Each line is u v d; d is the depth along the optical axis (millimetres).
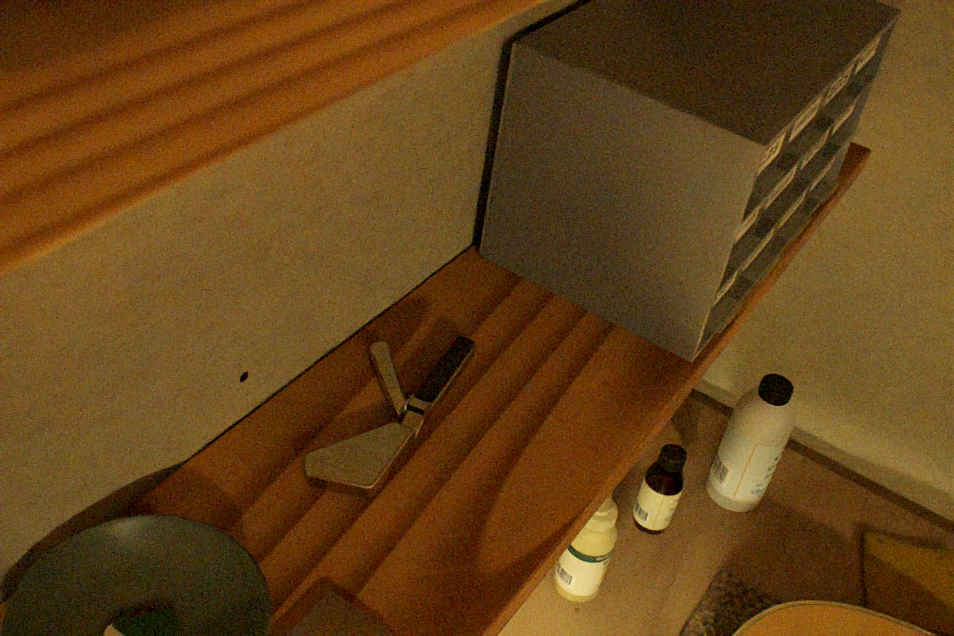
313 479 491
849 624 784
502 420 550
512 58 578
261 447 512
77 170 95
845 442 1145
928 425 1077
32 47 89
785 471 1065
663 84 557
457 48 549
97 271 392
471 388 566
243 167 440
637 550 957
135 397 446
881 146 967
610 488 536
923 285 1008
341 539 475
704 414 1116
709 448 1076
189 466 496
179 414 480
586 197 594
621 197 581
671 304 596
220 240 449
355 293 573
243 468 499
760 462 964
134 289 415
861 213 1010
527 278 649
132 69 95
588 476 526
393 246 586
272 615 438
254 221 464
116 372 428
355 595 452
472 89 583
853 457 1148
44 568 418
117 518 441
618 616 897
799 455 1086
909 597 948
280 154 458
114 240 392
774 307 1116
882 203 993
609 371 592
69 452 424
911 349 1047
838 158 779
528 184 613
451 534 486
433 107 555
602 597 911
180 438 489
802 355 1124
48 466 417
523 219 628
